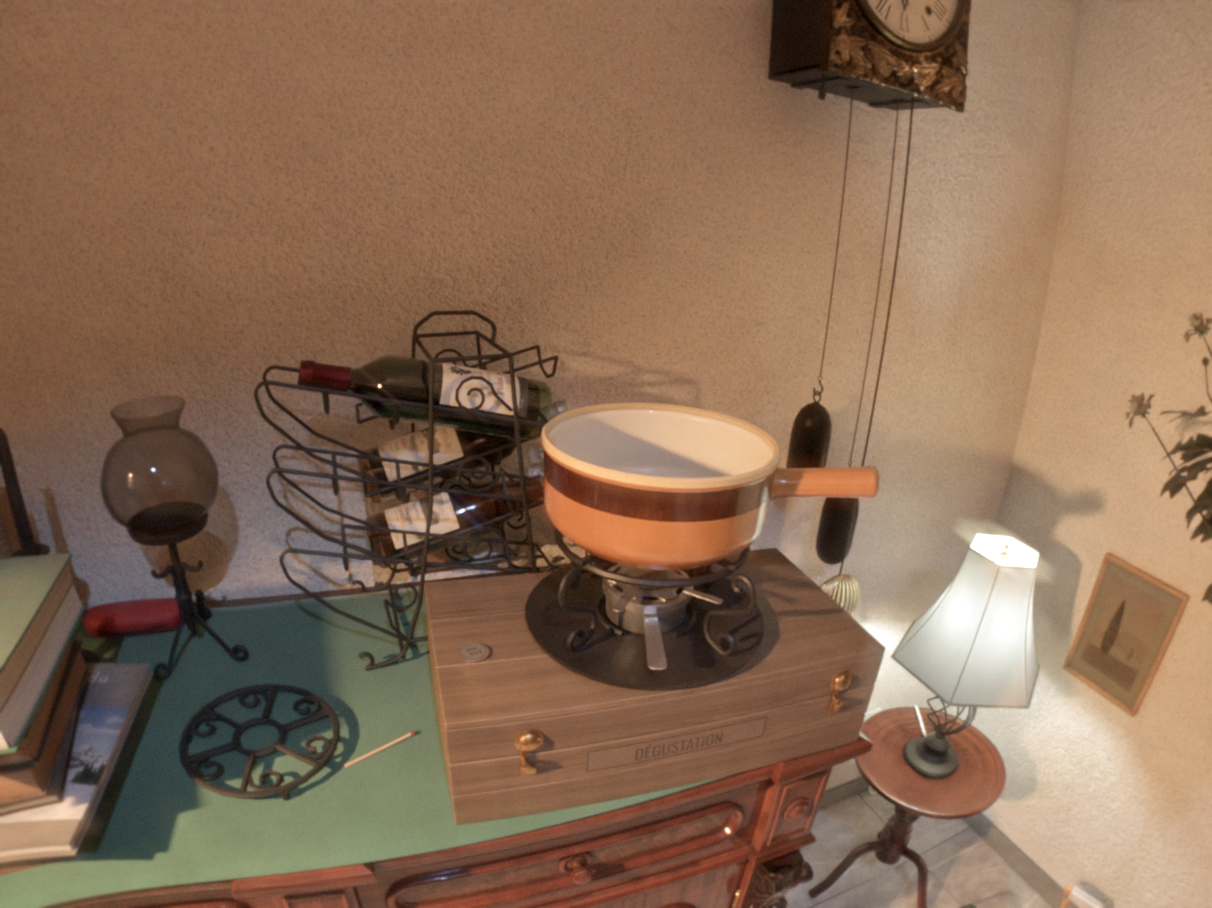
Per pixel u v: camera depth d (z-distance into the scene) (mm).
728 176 1030
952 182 1196
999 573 1103
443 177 880
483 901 674
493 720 579
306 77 766
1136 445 1221
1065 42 1190
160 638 825
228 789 607
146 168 726
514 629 712
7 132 640
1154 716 1167
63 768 496
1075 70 1219
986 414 1449
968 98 1145
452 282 936
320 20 745
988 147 1202
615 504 582
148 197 740
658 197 1001
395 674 830
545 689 622
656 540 585
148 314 790
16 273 697
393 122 830
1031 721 1489
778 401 1212
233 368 860
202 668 784
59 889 455
